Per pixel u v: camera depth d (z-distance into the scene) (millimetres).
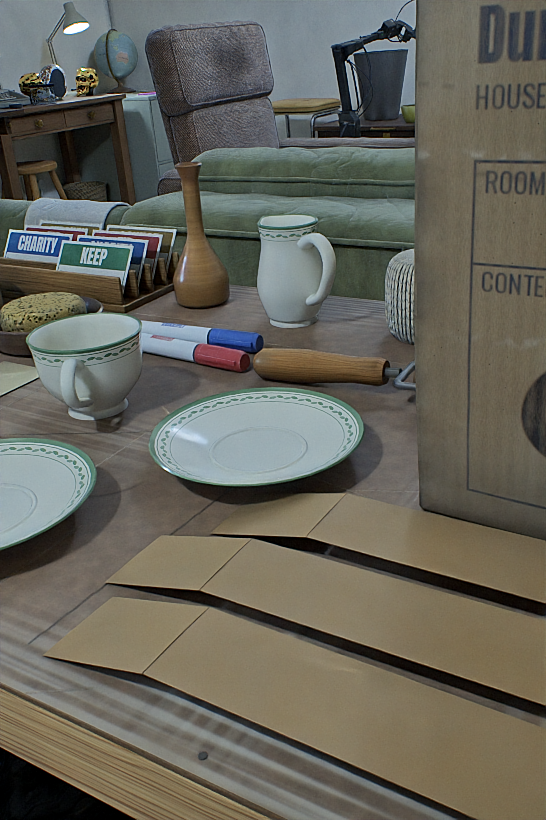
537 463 413
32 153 4568
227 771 313
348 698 320
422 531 421
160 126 4482
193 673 339
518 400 405
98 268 870
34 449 535
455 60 357
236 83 2851
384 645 346
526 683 322
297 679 332
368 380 609
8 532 465
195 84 2677
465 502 447
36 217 2039
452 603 368
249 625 364
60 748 360
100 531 472
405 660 360
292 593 382
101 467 543
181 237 1037
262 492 499
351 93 4306
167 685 357
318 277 753
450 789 280
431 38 359
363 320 775
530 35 338
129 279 856
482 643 343
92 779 356
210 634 360
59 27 4353
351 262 921
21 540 431
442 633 350
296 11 4286
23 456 533
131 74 4975
